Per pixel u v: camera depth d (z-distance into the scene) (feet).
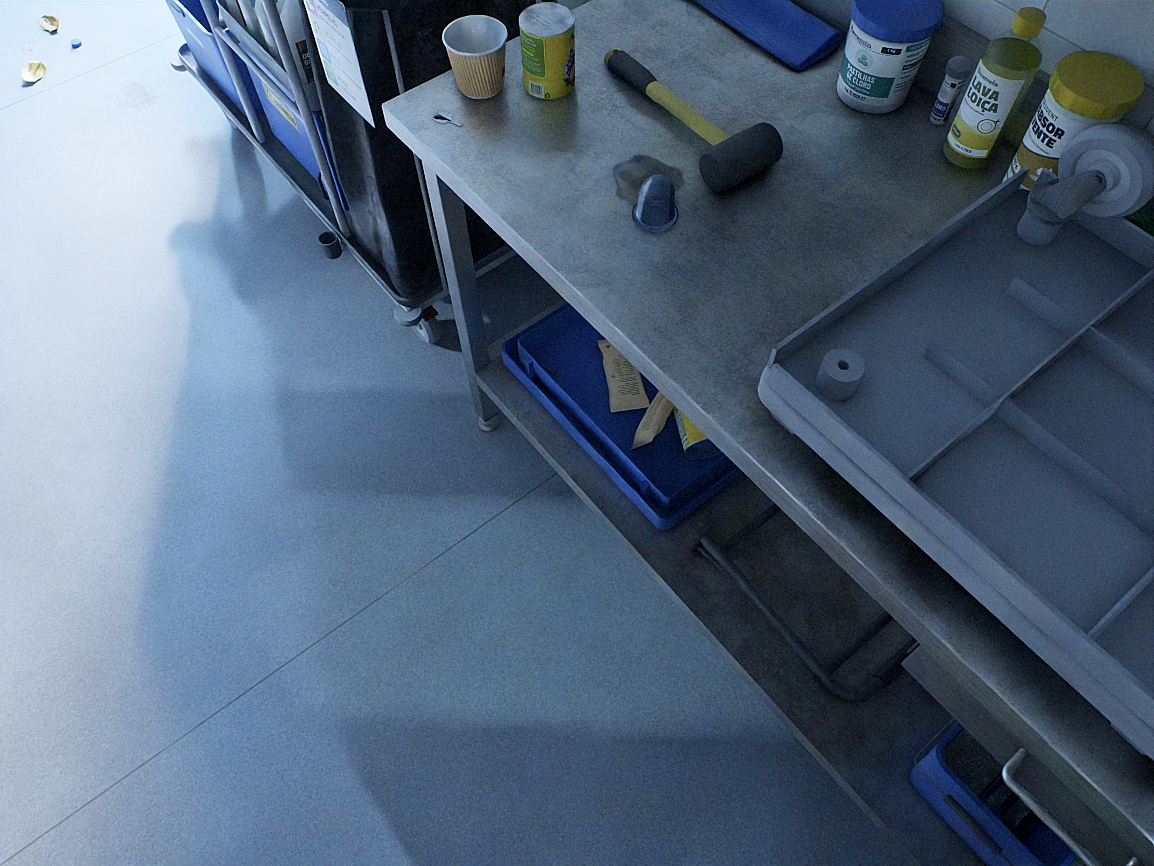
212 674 5.546
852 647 4.681
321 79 5.315
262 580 5.871
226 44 6.472
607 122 4.005
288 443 6.426
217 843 5.036
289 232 7.528
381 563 5.924
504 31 3.948
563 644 5.616
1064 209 3.115
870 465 2.760
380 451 6.380
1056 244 3.301
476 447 6.387
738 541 4.900
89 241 7.504
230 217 7.630
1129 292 3.050
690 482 5.062
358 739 5.326
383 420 6.519
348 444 6.415
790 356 3.048
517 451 6.365
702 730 5.327
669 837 5.020
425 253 6.129
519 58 4.254
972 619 2.765
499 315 7.023
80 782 5.219
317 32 4.442
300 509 6.144
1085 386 2.966
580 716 5.380
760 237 3.623
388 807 5.124
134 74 8.668
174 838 5.053
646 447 5.412
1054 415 2.908
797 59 4.181
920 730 4.551
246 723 5.385
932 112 3.940
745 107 4.045
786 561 5.050
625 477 5.324
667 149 3.906
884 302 3.167
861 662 4.740
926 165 3.831
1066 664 2.502
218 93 7.569
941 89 3.835
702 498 5.136
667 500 5.039
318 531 6.054
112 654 5.622
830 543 2.962
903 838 4.287
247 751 5.299
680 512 5.043
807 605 4.911
